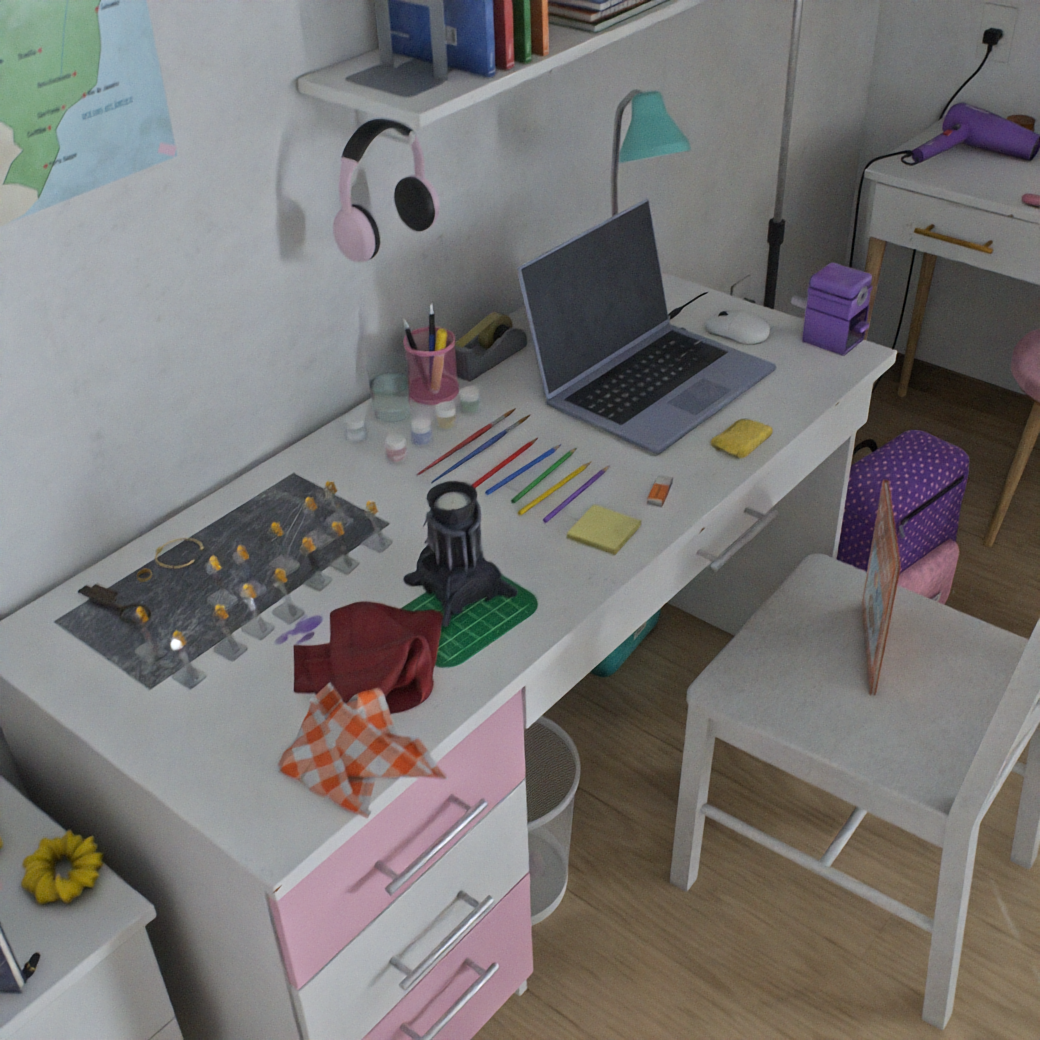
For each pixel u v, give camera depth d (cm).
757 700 194.5
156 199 167.2
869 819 233.0
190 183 170.4
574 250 204.0
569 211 237.7
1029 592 279.6
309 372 201.1
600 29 188.2
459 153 208.7
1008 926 214.7
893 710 192.0
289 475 194.6
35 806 166.7
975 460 318.4
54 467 170.9
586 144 233.9
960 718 190.3
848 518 250.0
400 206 192.4
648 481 190.8
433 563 168.4
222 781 148.0
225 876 146.0
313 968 150.9
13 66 145.7
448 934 174.4
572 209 238.2
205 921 159.3
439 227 211.7
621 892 222.4
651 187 255.7
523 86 214.5
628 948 213.7
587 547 179.2
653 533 181.2
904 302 328.2
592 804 237.7
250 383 192.4
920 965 209.5
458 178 210.8
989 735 164.4
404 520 185.3
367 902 154.7
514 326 228.4
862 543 249.8
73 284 162.6
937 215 271.9
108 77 155.3
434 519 162.6
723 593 265.9
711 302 233.0
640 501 187.1
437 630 164.7
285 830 142.1
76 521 177.1
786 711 192.5
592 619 169.2
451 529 162.4
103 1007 156.0
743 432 197.2
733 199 282.6
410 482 192.6
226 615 162.3
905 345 341.2
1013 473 280.5
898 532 247.5
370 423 205.4
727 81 262.5
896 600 211.1
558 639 164.8
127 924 152.1
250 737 153.2
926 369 339.2
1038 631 151.7
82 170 157.3
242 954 156.1
